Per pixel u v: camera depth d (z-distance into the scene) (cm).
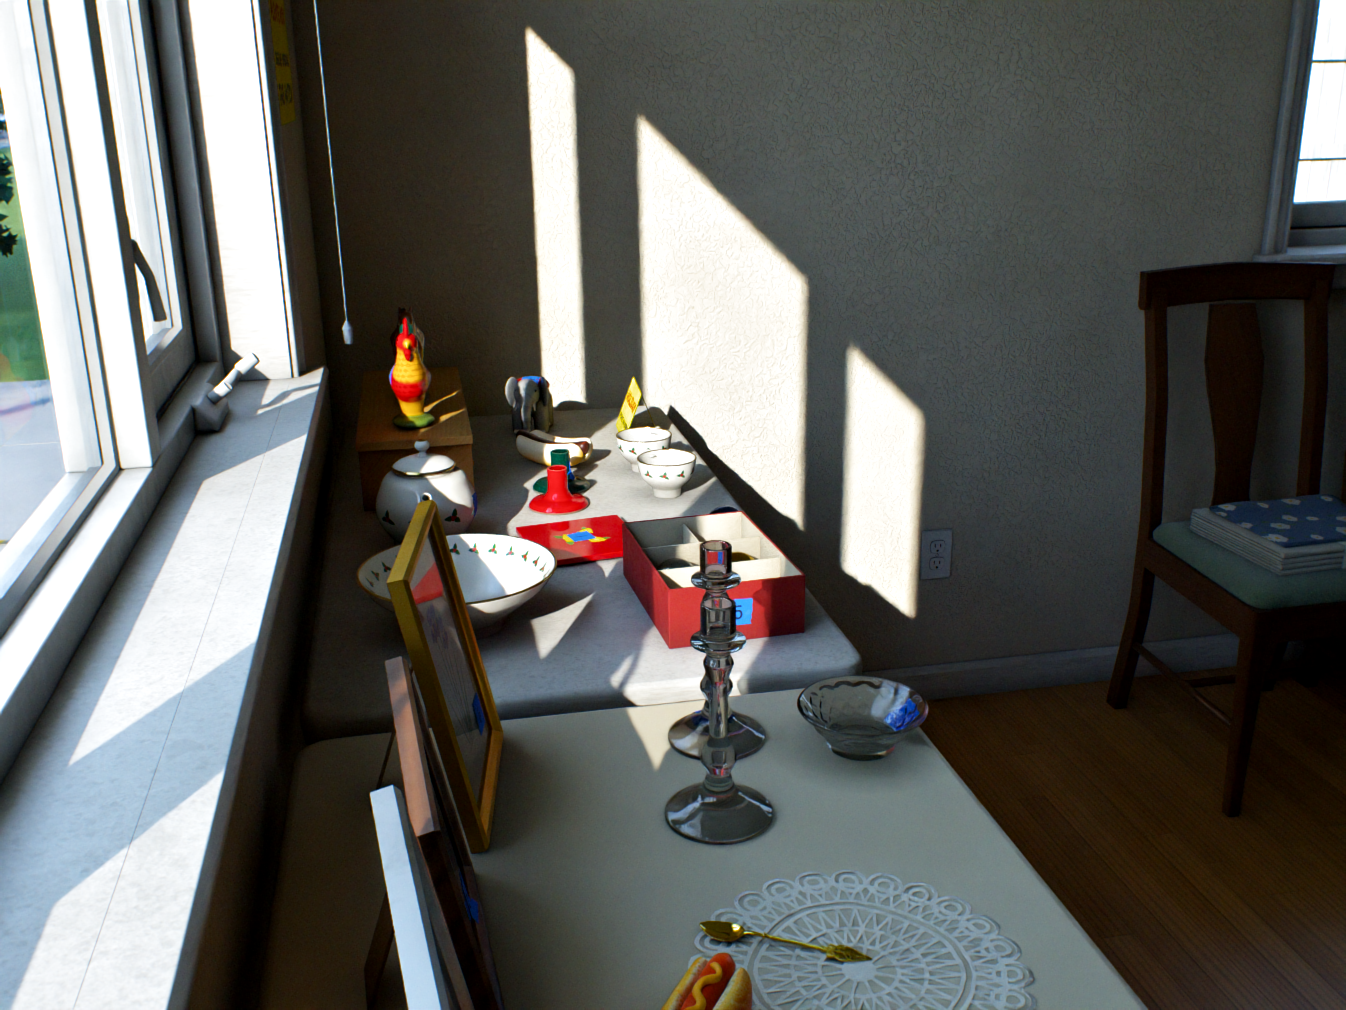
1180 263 274.1
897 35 247.4
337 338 243.8
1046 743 274.3
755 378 262.9
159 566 107.1
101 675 87.5
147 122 153.3
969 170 258.5
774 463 269.5
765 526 273.5
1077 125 260.2
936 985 91.5
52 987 57.4
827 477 272.9
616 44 237.6
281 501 123.2
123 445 121.3
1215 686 298.5
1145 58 258.7
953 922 98.4
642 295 253.0
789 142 249.5
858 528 278.1
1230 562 245.6
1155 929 214.6
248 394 165.5
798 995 90.8
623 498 198.2
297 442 143.2
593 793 116.8
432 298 245.0
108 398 119.7
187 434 141.6
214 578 104.3
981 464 279.3
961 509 281.7
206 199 165.0
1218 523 253.2
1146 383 265.7
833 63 246.6
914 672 291.0
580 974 93.3
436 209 240.2
